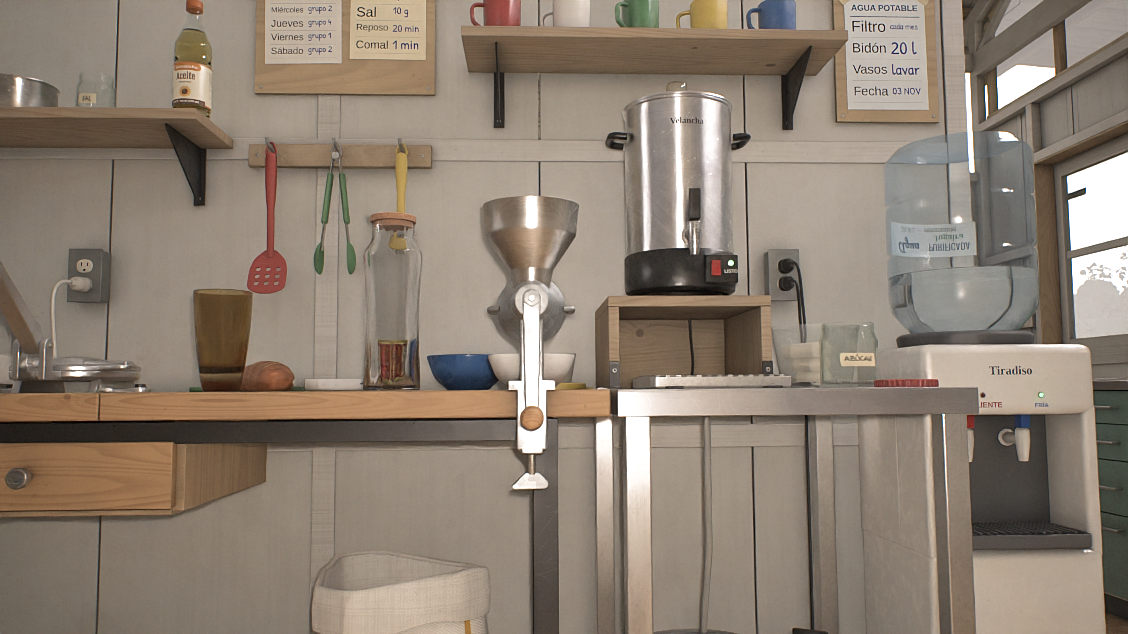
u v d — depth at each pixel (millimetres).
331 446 1806
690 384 1263
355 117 1868
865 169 1911
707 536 1356
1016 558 1431
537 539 1265
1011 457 1557
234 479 1480
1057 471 1530
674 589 1819
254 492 1796
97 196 1830
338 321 1832
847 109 1909
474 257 1856
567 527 1819
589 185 1880
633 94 1900
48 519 1773
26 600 1758
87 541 1773
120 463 1242
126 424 1255
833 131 1914
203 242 1832
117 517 1779
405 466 1814
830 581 1772
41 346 1298
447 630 1371
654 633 1549
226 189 1843
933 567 1428
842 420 1864
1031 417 1565
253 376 1353
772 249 1837
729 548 1831
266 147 1793
